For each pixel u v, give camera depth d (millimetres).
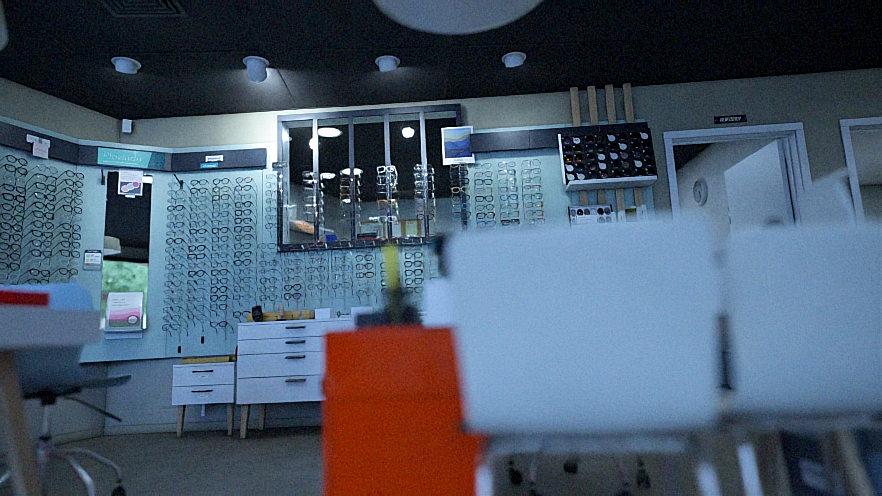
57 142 4021
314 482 2457
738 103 4293
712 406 847
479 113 4407
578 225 835
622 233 828
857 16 3542
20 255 3733
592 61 3932
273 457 3034
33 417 3758
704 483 860
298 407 4121
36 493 1616
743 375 985
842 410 1006
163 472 2817
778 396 986
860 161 6815
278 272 4249
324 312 3796
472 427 929
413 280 4042
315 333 3731
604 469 2456
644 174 4077
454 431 1292
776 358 974
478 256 879
